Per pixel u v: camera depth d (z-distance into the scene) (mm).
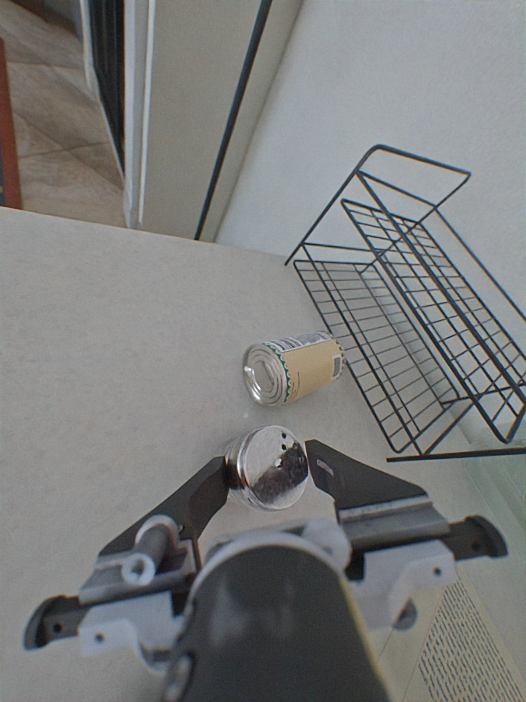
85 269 235
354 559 83
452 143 467
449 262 464
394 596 71
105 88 1279
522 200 406
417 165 518
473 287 473
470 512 389
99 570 90
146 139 831
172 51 674
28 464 155
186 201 1086
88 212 1110
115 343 218
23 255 211
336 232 705
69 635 81
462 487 410
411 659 227
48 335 193
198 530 128
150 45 662
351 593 65
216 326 289
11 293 193
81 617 81
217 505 147
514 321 435
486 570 343
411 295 529
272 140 861
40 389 175
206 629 51
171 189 1013
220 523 196
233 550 69
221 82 771
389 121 549
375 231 612
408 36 498
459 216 474
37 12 1603
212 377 254
